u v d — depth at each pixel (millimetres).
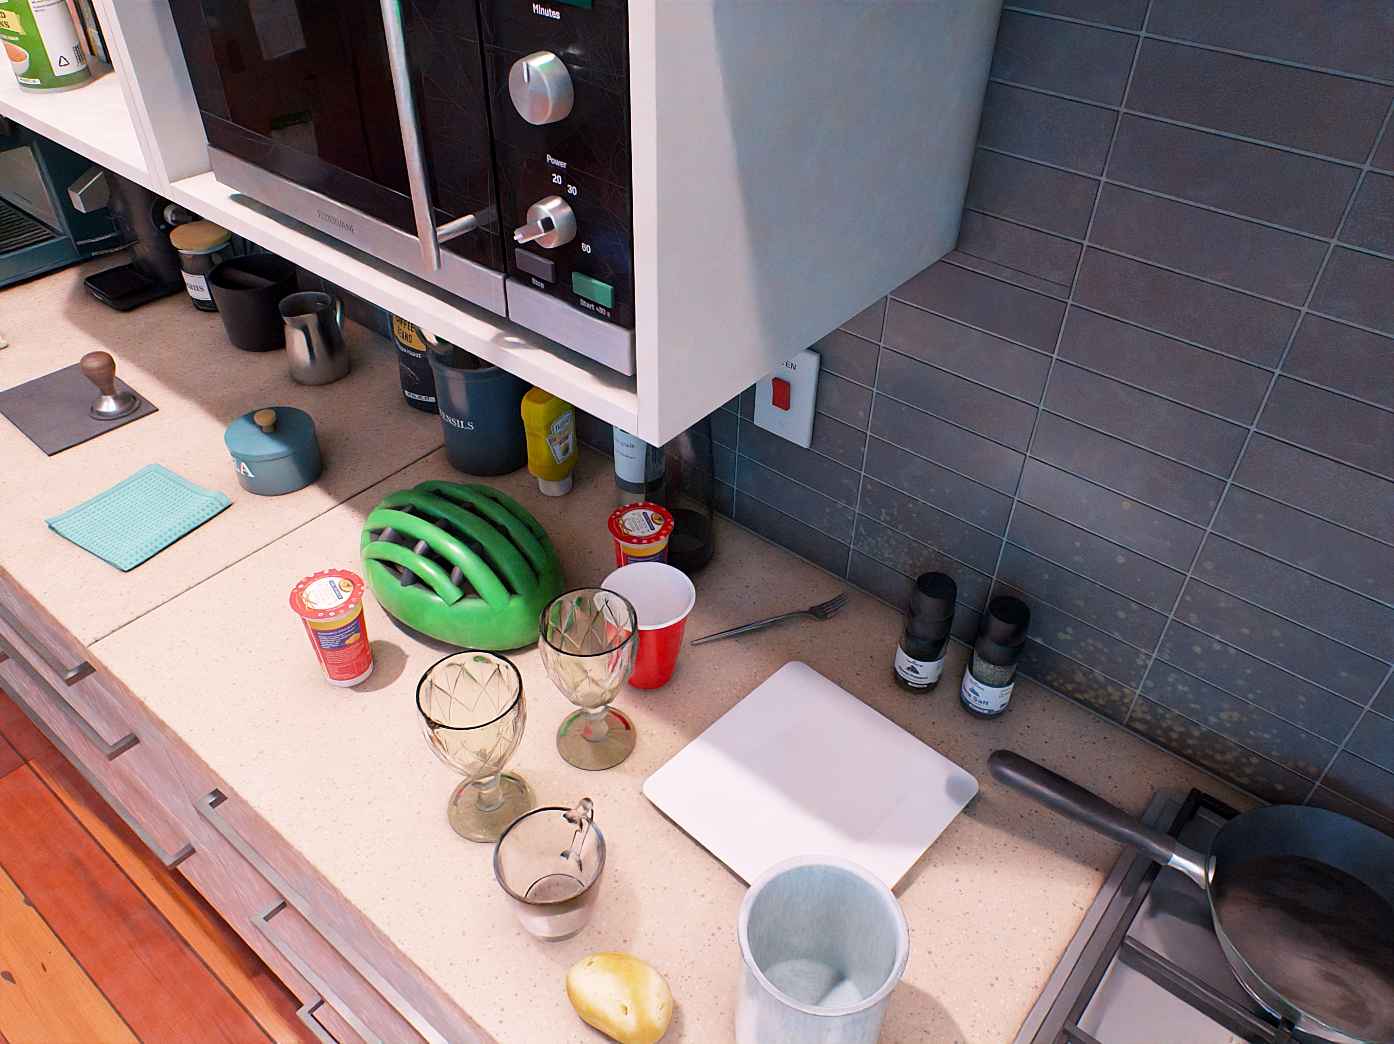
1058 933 879
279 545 1237
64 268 1769
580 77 575
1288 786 958
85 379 1496
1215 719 973
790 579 1210
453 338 760
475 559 1072
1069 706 1071
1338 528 812
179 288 1705
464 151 671
